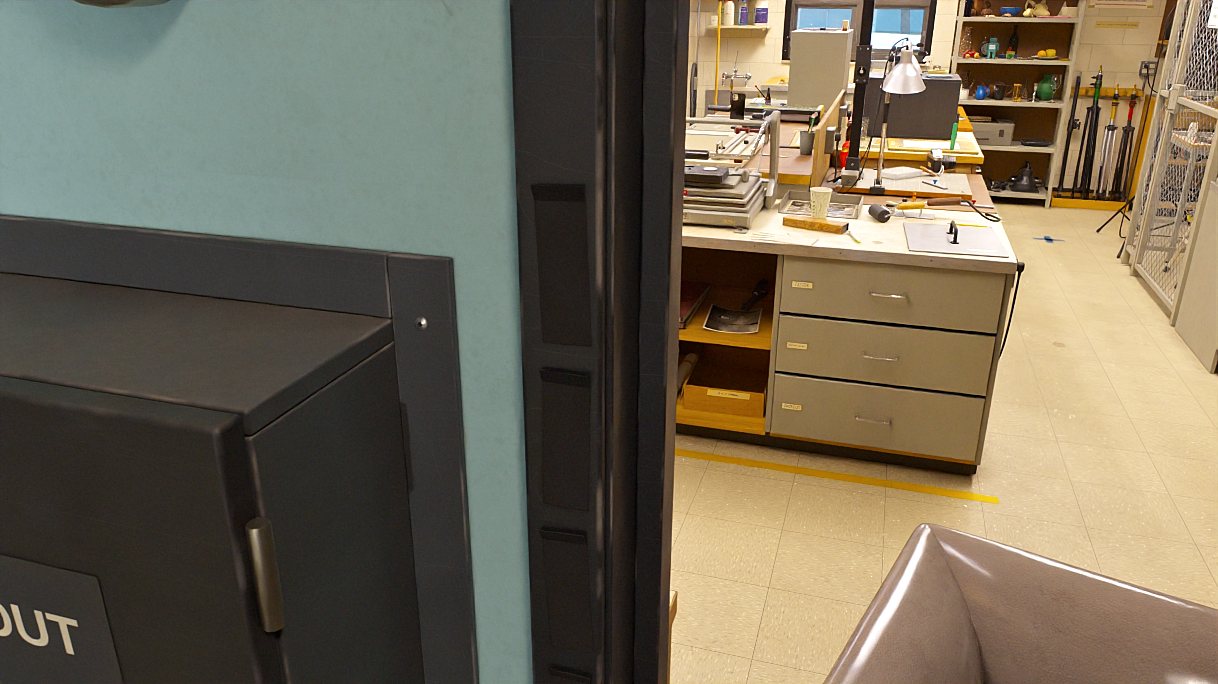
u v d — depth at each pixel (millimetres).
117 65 447
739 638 2319
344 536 424
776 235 3016
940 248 2865
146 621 382
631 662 534
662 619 528
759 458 3217
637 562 510
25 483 375
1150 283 4945
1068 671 1316
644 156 426
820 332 3021
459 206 417
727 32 7632
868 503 2936
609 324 415
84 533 374
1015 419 3522
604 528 451
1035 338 4353
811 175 3522
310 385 384
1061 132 6790
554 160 385
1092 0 6759
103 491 362
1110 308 4775
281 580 380
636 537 504
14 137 483
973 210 3398
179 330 428
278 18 412
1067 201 7015
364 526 441
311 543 398
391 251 437
